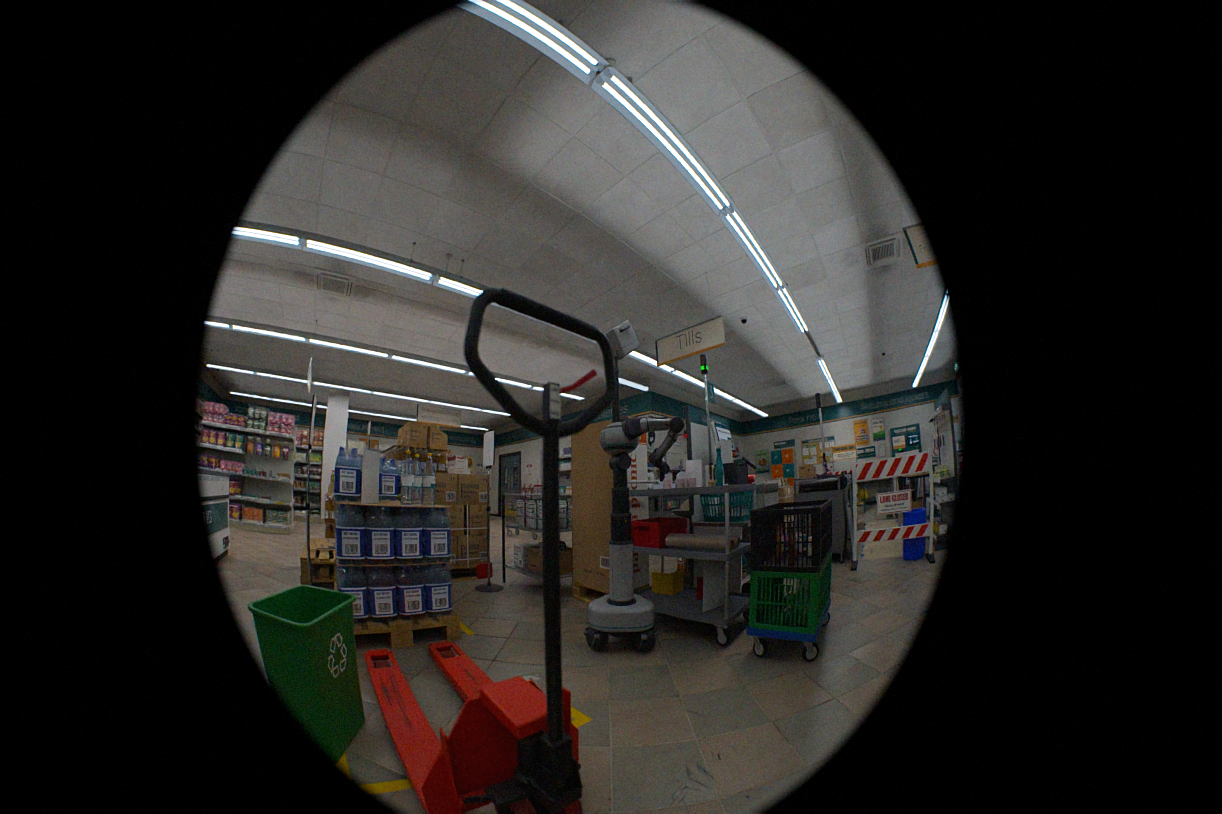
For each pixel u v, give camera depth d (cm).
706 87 164.4
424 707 112.7
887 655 101.2
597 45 143.2
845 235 274.3
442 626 192.7
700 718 108.5
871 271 318.8
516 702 65.9
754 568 159.1
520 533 773.0
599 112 194.8
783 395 920.3
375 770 66.5
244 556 244.8
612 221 310.3
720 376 768.7
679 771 79.9
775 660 141.4
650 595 240.6
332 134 166.2
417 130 191.0
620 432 200.0
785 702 103.2
